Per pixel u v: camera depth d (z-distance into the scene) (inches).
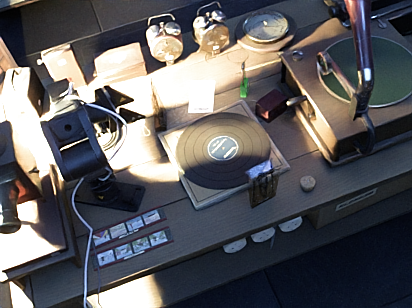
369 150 43.94
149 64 59.73
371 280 71.67
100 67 56.74
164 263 44.61
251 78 56.60
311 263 74.12
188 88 56.74
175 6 112.95
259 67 57.48
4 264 41.55
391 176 47.23
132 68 56.85
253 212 46.57
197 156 49.77
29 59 107.73
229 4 111.29
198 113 54.40
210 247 45.35
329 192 46.94
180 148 50.59
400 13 54.52
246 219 46.22
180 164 49.43
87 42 108.92
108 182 46.79
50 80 59.96
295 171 48.71
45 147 53.91
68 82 46.21
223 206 47.29
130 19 111.97
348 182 47.35
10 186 39.46
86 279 44.30
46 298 43.80
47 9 117.47
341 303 70.23
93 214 48.32
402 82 46.60
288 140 50.98
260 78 56.45
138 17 112.08
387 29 51.61
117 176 50.64
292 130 51.67
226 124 51.77
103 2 116.70
